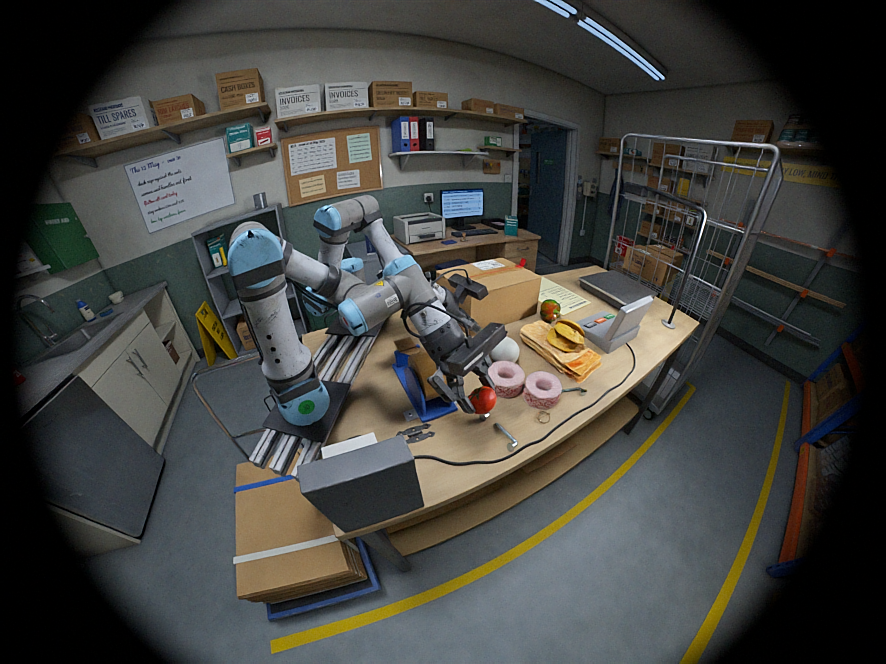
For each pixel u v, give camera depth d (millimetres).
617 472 1214
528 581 825
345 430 586
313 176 1905
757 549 649
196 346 2078
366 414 627
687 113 1734
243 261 261
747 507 815
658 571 725
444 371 482
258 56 1153
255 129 1463
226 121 1297
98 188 1033
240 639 554
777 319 1536
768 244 1508
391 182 2249
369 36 1381
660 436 1348
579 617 657
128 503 761
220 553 821
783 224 1341
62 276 929
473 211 2601
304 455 490
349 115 1665
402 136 1833
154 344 1404
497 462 514
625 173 2811
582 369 685
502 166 2593
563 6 930
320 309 699
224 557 811
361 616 711
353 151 1934
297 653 557
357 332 431
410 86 1602
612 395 634
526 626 664
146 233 1385
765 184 565
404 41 1501
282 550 637
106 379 886
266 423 543
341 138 1824
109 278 1340
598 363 742
